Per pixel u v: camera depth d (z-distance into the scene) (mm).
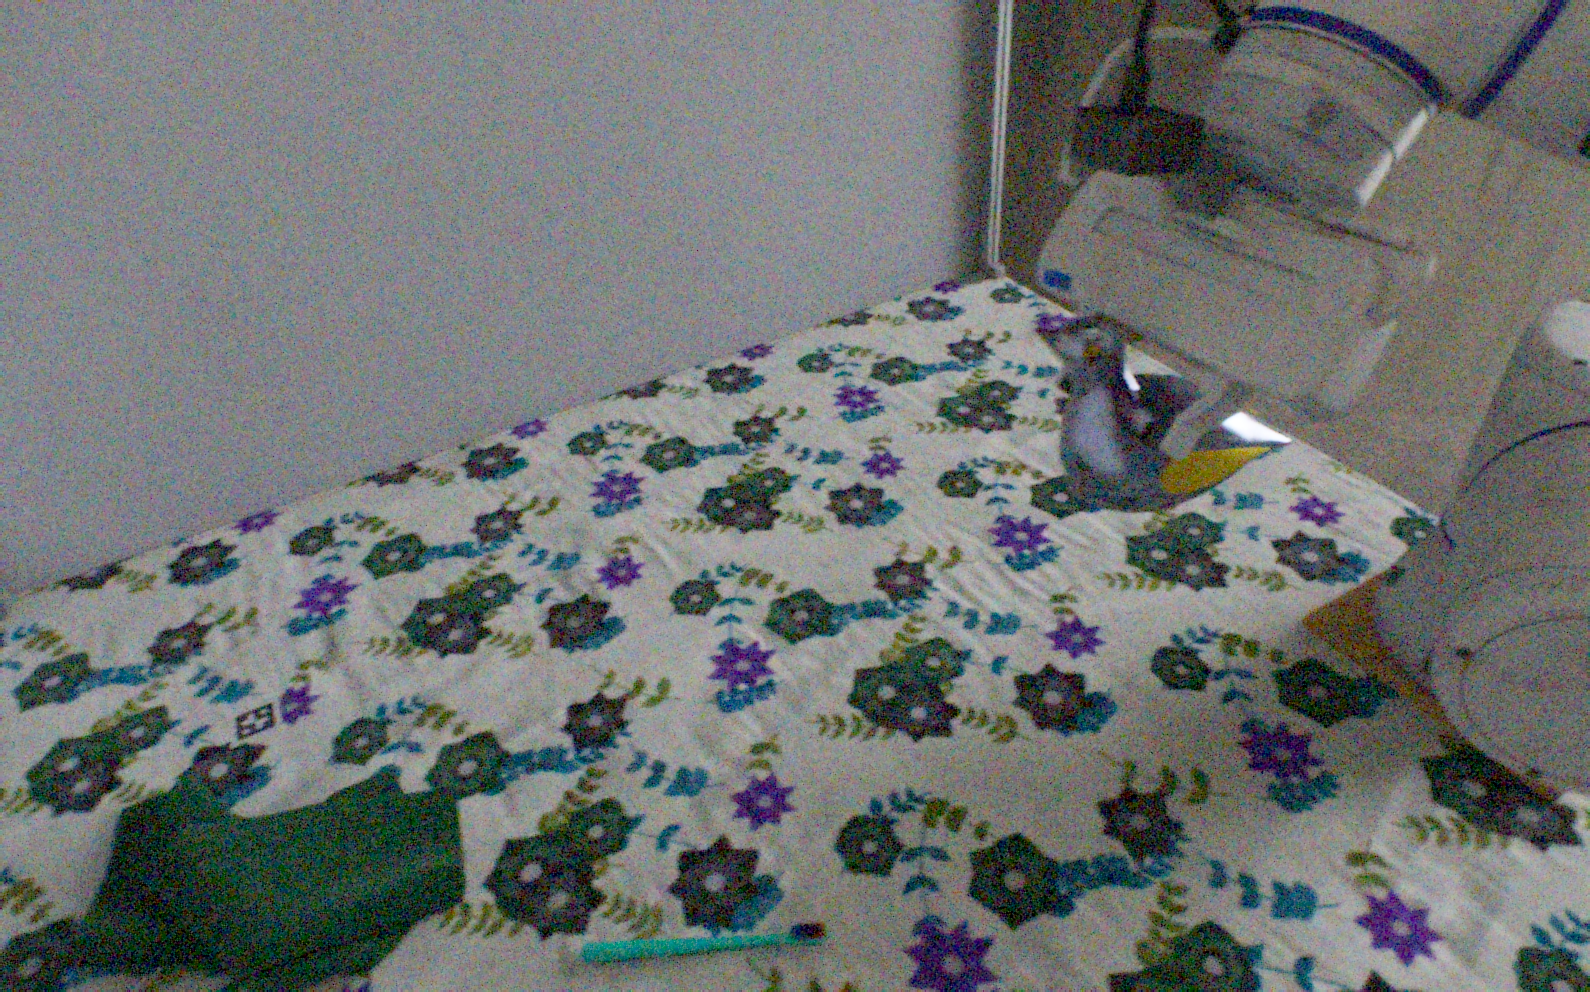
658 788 772
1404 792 725
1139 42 421
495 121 1003
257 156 914
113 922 693
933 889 690
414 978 665
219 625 955
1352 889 669
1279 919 657
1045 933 660
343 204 973
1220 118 462
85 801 799
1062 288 554
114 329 930
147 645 940
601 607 939
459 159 1005
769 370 1266
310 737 837
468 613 945
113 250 896
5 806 801
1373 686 803
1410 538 938
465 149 1003
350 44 904
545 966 665
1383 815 711
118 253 899
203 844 726
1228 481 1025
